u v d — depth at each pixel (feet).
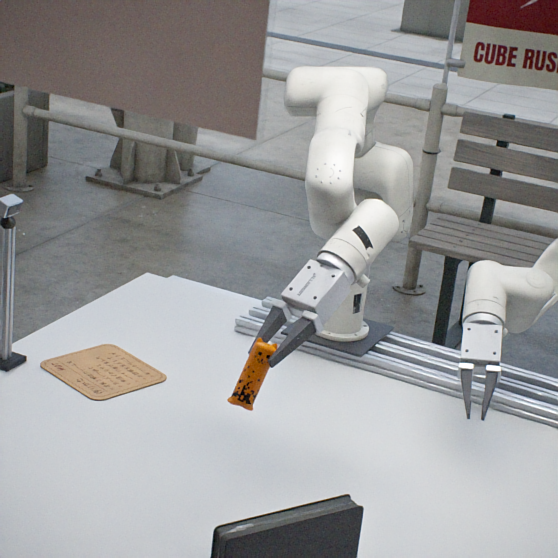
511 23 15.728
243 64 3.193
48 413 7.303
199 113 3.288
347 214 6.576
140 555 6.092
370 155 7.829
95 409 7.402
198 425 7.345
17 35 3.454
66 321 8.515
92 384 7.662
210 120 3.280
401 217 7.979
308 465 7.046
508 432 7.674
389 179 7.779
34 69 3.464
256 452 7.120
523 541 6.566
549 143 15.237
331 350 8.347
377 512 6.667
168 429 7.265
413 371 8.121
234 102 3.235
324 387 7.977
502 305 7.437
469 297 7.481
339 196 6.433
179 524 6.370
